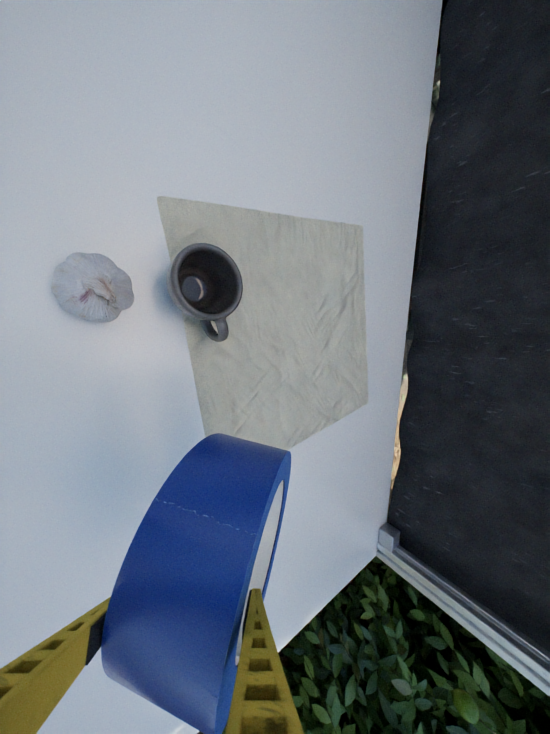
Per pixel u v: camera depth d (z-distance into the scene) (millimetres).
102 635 90
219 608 83
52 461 202
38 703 69
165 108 216
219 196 255
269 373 326
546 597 406
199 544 93
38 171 175
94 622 90
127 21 193
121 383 224
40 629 214
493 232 440
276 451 139
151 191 218
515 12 394
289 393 353
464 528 494
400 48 396
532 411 418
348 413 450
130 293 194
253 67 258
